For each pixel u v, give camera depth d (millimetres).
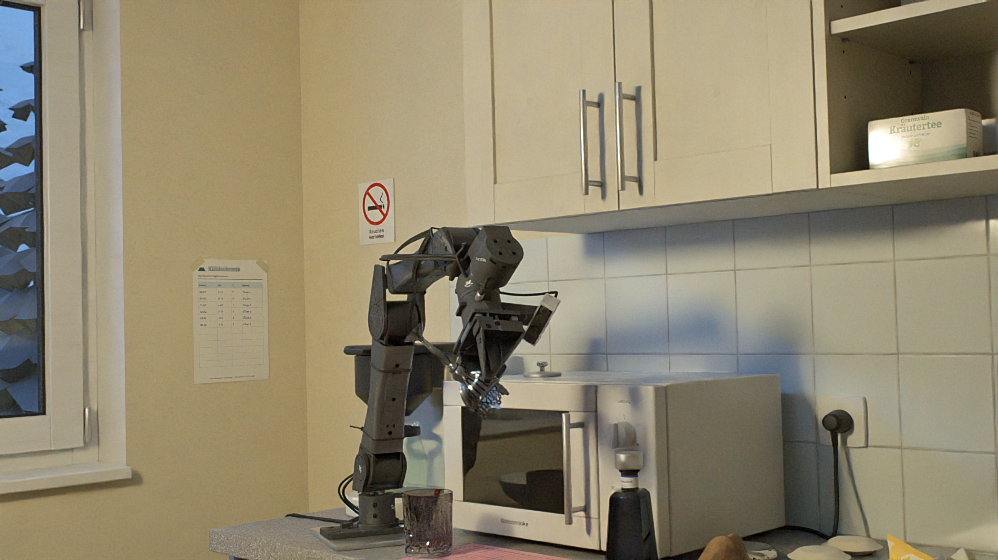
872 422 1884
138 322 2648
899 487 1851
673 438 1733
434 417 2322
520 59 2004
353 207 2843
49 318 2615
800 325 1977
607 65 1858
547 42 1960
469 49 2082
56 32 2653
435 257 1755
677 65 1772
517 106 2008
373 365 1951
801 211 1937
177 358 2714
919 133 1561
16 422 2550
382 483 1991
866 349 1892
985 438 1756
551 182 1941
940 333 1806
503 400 1921
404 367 1951
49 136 2631
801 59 1614
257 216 2889
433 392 2325
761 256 2032
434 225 2636
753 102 1677
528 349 2421
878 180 1533
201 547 2738
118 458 2636
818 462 1951
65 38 2668
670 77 1781
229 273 2823
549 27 1957
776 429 1940
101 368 2697
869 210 1891
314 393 2949
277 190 2936
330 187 2908
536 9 1979
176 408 2707
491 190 2040
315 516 2252
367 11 2811
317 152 2947
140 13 2685
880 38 1628
